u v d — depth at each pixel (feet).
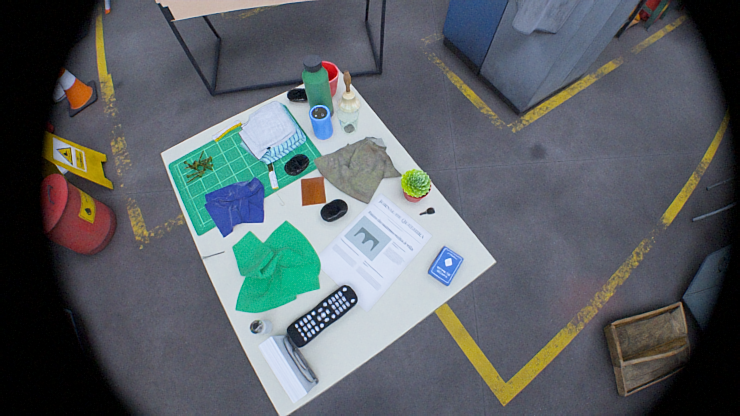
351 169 3.199
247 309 2.574
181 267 4.955
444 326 4.847
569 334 4.869
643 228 5.816
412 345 4.696
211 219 2.900
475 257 2.914
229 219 2.911
